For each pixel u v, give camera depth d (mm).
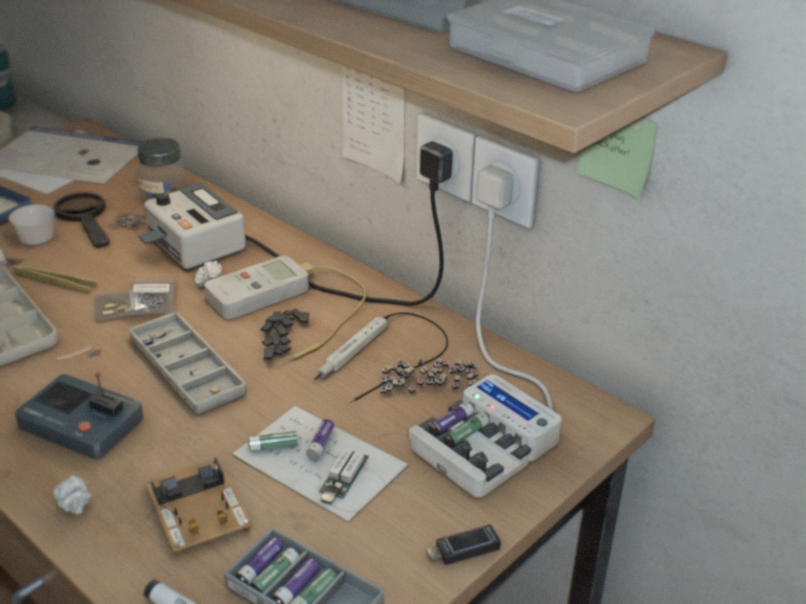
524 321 1190
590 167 1022
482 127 1111
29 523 941
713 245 966
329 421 1042
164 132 1583
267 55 1324
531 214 1104
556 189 1074
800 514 1023
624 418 1078
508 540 933
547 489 988
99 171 1529
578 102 774
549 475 1004
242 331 1197
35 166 1540
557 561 1331
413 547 924
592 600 1215
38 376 1121
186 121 1525
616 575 1260
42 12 1700
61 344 1171
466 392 1055
